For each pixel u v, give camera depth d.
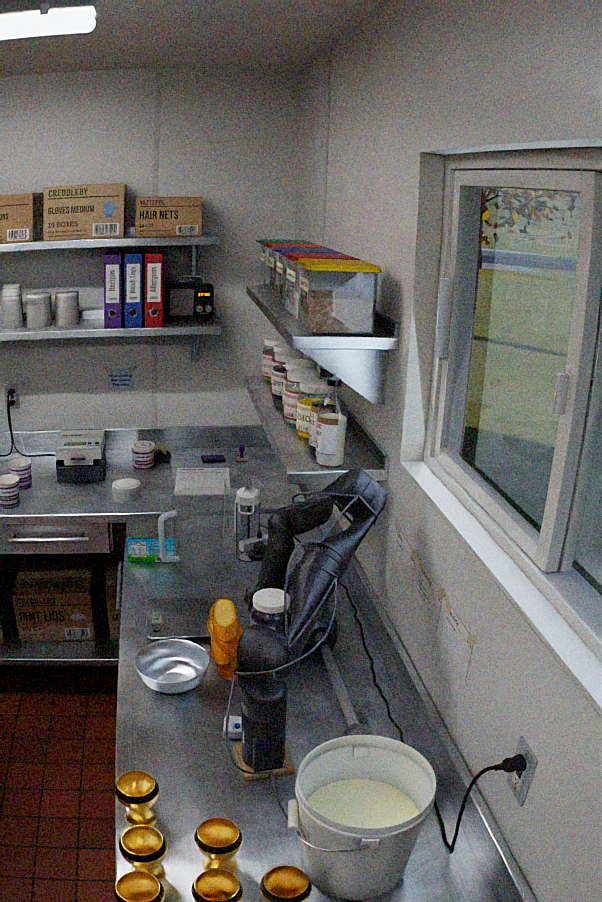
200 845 1.128
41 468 3.014
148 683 1.647
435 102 1.408
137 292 2.791
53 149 2.772
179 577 2.225
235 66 2.730
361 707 1.668
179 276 2.945
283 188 3.006
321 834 1.063
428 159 1.535
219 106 2.833
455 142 1.329
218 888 1.082
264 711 1.375
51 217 2.628
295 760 1.487
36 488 2.812
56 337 2.788
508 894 1.054
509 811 1.143
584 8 0.810
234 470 3.083
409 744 1.541
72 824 2.249
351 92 2.058
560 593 1.147
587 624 1.055
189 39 2.185
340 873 1.083
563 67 0.900
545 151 1.100
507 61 1.067
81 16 1.527
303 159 2.834
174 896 1.109
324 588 1.433
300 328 1.808
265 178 2.978
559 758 0.991
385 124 1.756
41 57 2.301
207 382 3.248
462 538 1.400
